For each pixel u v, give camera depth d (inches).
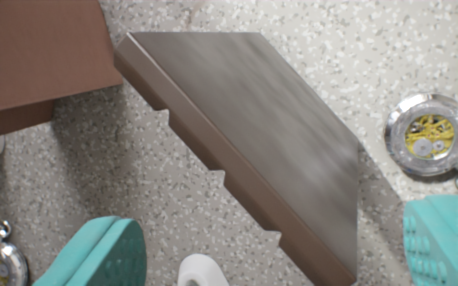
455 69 10.36
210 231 12.78
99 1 12.21
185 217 12.89
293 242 4.86
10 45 8.77
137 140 12.78
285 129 6.78
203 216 12.74
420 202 3.49
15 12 9.09
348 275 4.78
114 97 12.68
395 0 10.38
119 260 3.51
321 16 10.86
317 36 10.98
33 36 9.44
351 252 5.22
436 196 3.50
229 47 7.75
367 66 10.83
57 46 10.12
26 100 8.88
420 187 11.09
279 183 5.04
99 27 11.92
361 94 10.99
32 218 14.26
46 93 9.46
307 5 10.89
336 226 5.46
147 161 12.83
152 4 11.86
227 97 5.78
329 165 7.24
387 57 10.68
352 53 10.85
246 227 12.48
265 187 4.81
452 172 10.83
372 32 10.65
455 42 10.25
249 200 4.90
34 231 14.35
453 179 10.86
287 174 5.44
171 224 13.05
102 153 13.15
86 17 11.44
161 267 13.43
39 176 13.87
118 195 13.30
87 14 11.51
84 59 10.99
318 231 4.91
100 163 13.23
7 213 14.47
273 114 6.86
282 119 7.05
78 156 13.37
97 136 13.07
